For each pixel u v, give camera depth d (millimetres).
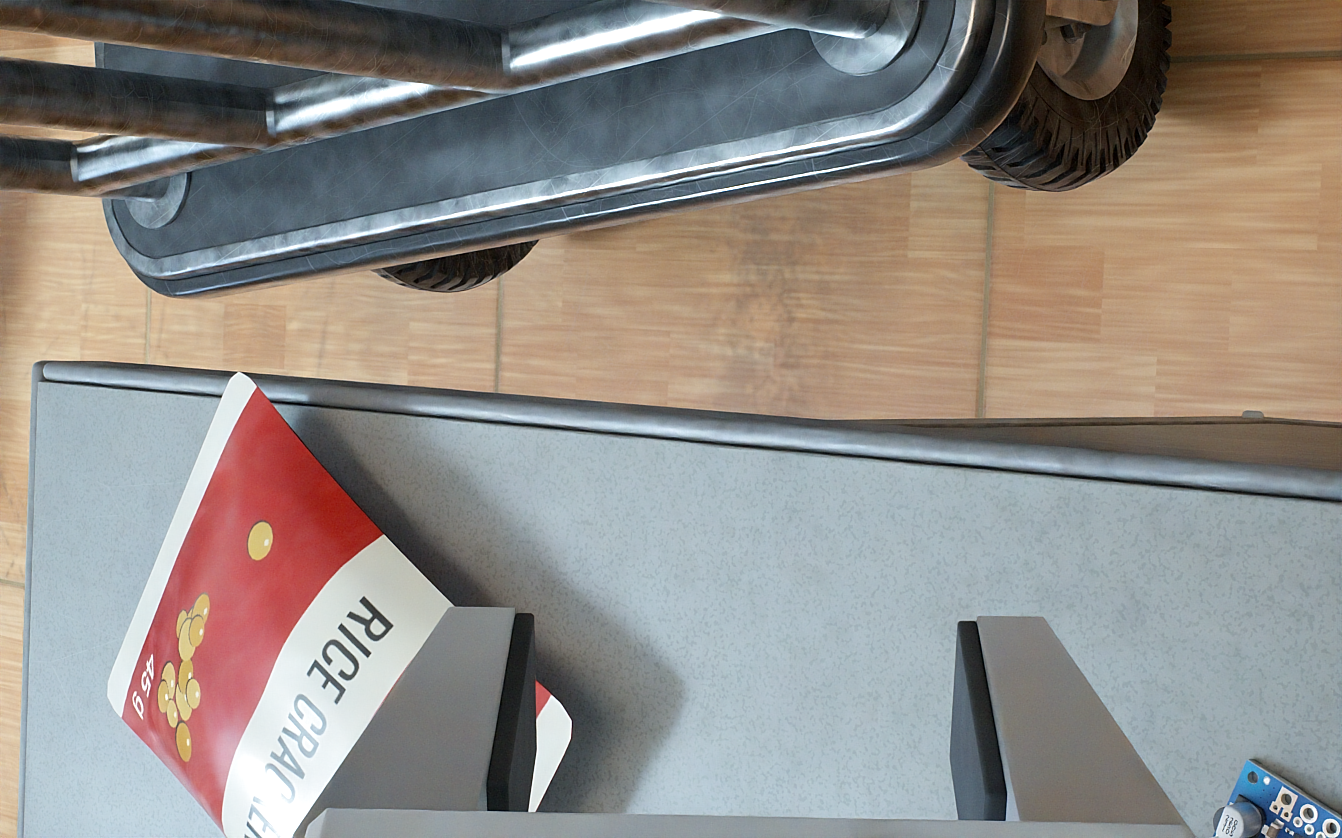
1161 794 218
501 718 234
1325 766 454
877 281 1464
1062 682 238
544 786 568
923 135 1094
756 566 546
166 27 1018
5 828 2093
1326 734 454
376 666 589
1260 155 1294
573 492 585
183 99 1236
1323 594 454
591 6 1127
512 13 1253
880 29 1090
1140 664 481
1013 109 1201
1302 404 1279
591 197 1225
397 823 179
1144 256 1342
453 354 1714
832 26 1072
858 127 1103
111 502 710
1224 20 1308
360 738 227
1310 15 1274
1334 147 1266
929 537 515
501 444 601
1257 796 461
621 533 574
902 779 520
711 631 555
